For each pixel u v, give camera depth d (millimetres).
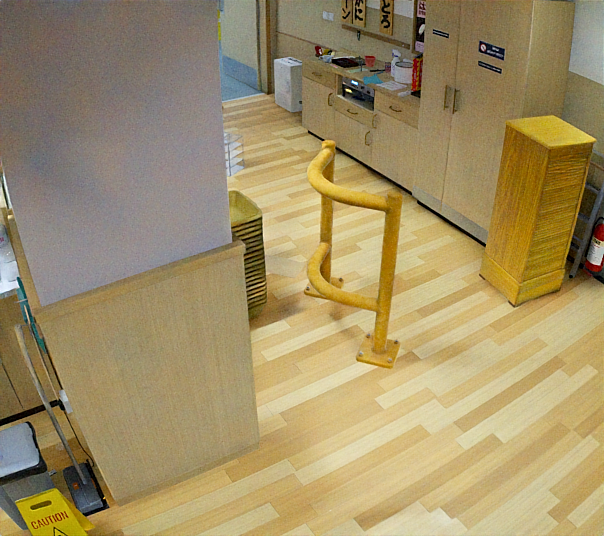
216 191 2015
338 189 2939
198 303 2186
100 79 1580
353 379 3291
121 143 1728
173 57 1672
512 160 3476
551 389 3171
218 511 2562
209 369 2394
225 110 6879
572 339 3521
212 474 2742
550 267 3783
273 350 3489
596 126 3629
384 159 5135
